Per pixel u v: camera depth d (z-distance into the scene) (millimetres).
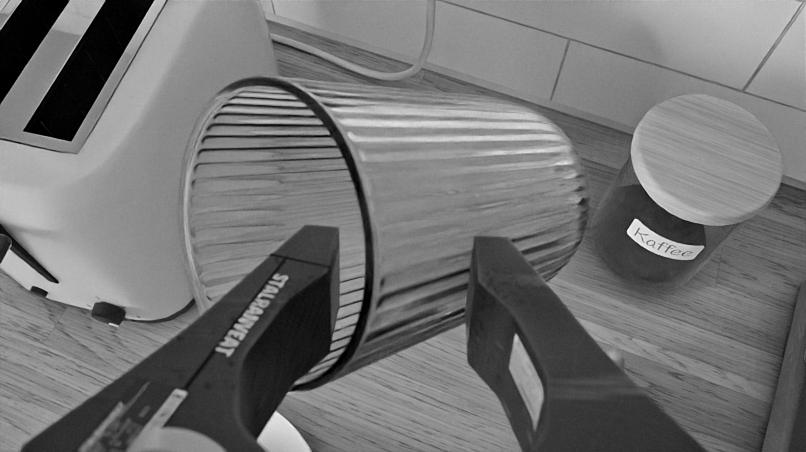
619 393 123
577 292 554
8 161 380
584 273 562
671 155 452
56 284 479
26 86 405
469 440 496
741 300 553
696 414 508
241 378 123
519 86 642
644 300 552
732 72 531
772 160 452
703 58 531
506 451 492
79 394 505
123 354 520
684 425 504
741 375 523
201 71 447
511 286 150
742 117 468
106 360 518
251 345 128
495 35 596
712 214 431
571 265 565
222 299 140
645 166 447
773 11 472
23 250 426
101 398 114
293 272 150
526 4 553
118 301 483
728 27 497
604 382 125
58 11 478
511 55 610
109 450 105
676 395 515
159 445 92
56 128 420
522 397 139
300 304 146
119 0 456
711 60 529
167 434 94
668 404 511
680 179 443
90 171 378
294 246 159
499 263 158
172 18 435
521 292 148
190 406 114
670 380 520
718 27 501
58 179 375
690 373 523
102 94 403
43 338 525
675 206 438
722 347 534
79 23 430
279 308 139
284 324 142
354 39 674
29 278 483
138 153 398
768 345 535
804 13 464
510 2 557
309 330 153
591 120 637
